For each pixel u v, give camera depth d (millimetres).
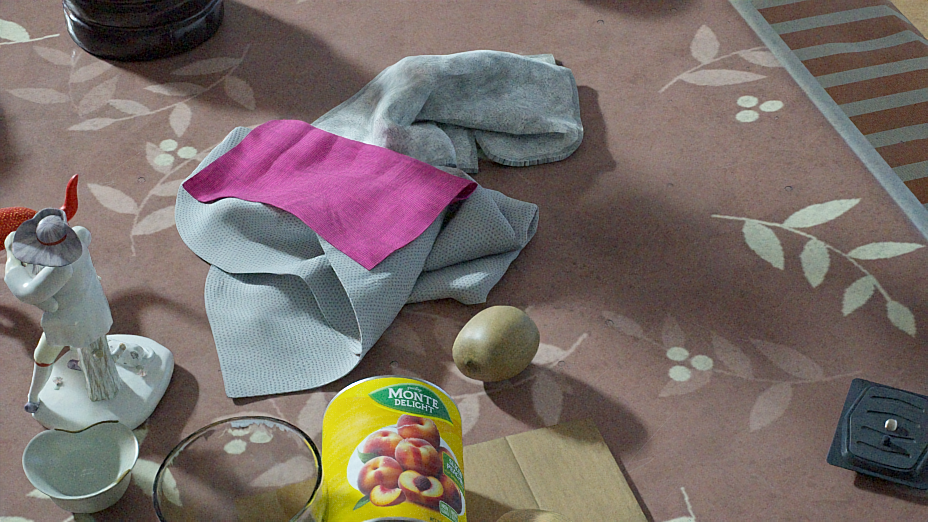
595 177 1195
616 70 1292
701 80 1278
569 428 1009
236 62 1301
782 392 1037
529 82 1244
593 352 1063
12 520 962
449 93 1228
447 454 908
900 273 1111
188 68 1295
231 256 1127
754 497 974
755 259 1128
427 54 1309
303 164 1186
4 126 1240
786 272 1118
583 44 1319
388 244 1094
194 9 1294
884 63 1753
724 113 1247
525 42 1321
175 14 1284
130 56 1296
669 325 1082
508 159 1198
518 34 1330
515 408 1027
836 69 1744
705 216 1162
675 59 1299
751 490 978
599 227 1154
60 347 980
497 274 1103
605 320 1085
